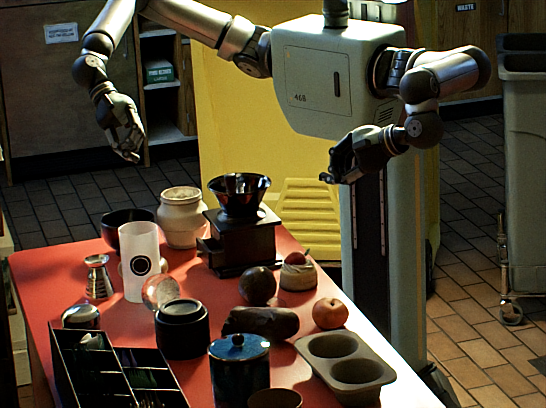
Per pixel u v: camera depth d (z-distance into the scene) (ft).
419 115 8.263
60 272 9.185
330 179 8.666
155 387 7.322
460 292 15.709
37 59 19.257
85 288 8.771
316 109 10.691
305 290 8.780
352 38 10.306
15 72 19.196
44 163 19.807
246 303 8.633
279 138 15.087
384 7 10.825
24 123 19.459
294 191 15.202
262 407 7.106
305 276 8.754
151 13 10.940
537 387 13.477
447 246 17.060
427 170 16.377
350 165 8.721
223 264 9.085
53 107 19.547
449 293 15.689
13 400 8.074
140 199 18.981
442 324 14.905
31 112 19.450
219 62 14.862
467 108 22.308
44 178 19.942
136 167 20.329
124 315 8.503
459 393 13.396
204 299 8.707
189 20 10.918
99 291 8.713
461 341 14.494
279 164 15.195
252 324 8.036
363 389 7.192
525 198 14.350
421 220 11.514
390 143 8.373
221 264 9.079
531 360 14.020
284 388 7.107
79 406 6.563
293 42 10.614
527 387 13.482
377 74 10.323
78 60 9.945
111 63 19.673
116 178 19.866
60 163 19.905
